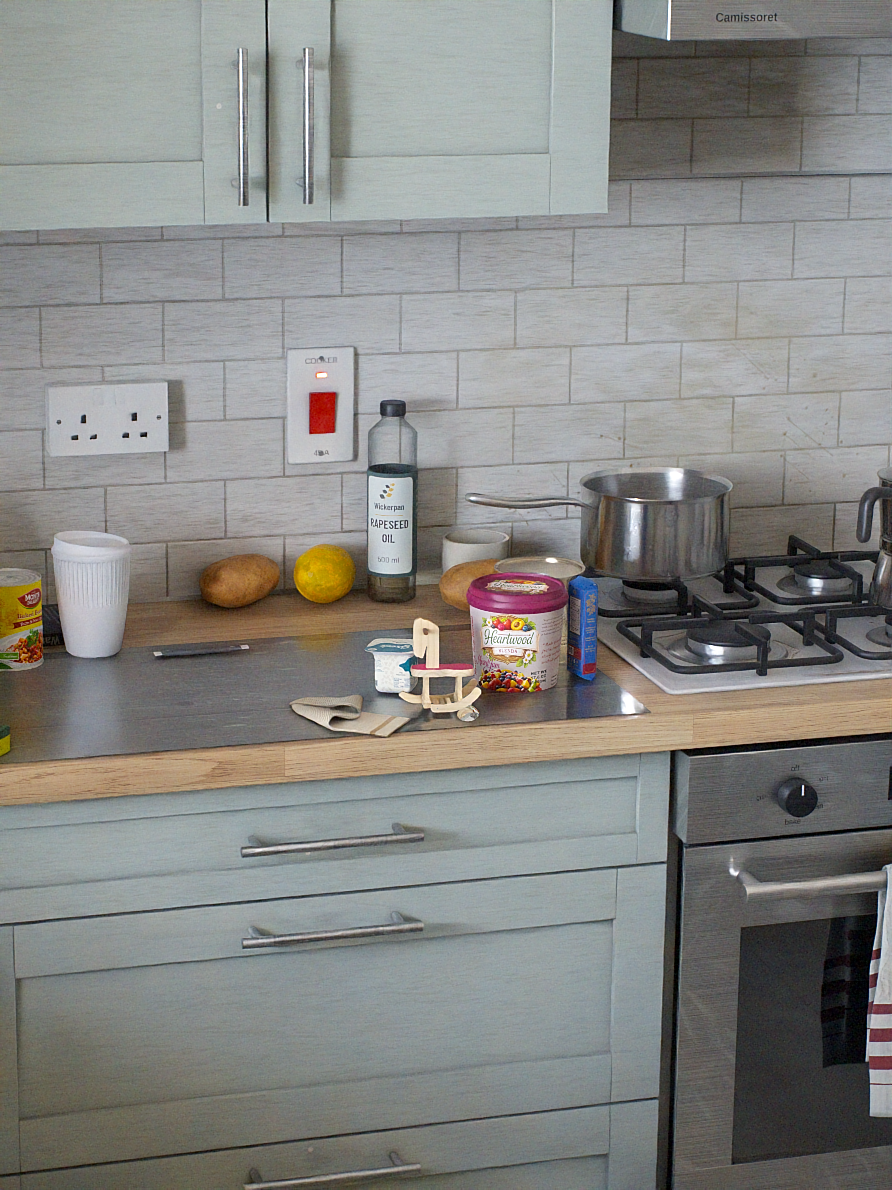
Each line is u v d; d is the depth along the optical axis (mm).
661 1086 3351
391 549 3590
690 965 3250
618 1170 3340
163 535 3589
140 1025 3132
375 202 3226
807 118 3693
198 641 3434
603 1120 3318
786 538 3835
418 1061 3240
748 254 3717
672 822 3246
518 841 3206
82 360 3504
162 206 3158
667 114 3638
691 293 3708
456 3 3203
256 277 3540
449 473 3676
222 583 3541
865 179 3737
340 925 3161
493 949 3231
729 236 3703
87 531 3385
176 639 3442
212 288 3528
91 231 3468
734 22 3124
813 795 3215
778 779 3222
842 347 3788
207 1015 3152
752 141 3679
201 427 3568
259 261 3536
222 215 3180
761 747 3219
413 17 3193
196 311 3529
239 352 3558
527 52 3240
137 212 3152
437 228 3590
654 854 3249
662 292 3696
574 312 3669
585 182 3290
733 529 3809
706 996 3266
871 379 3811
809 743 3235
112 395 3491
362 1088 3219
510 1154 3294
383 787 3134
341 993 3191
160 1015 3136
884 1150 3387
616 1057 3301
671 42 3615
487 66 3231
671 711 3182
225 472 3591
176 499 3582
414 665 3174
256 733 3084
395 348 3614
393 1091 3231
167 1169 3176
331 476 3632
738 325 3738
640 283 3685
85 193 3131
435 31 3204
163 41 3121
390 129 3217
